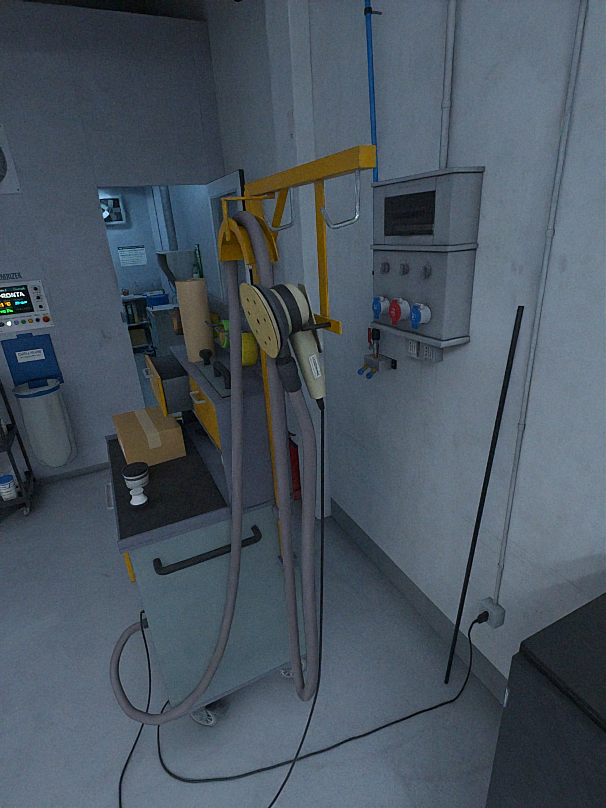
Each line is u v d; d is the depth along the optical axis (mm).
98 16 2728
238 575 1374
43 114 2769
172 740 1675
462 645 1876
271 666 1719
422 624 2081
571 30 981
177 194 4905
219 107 3133
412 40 1400
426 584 2030
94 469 3642
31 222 2923
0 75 2627
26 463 3291
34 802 1518
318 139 2034
